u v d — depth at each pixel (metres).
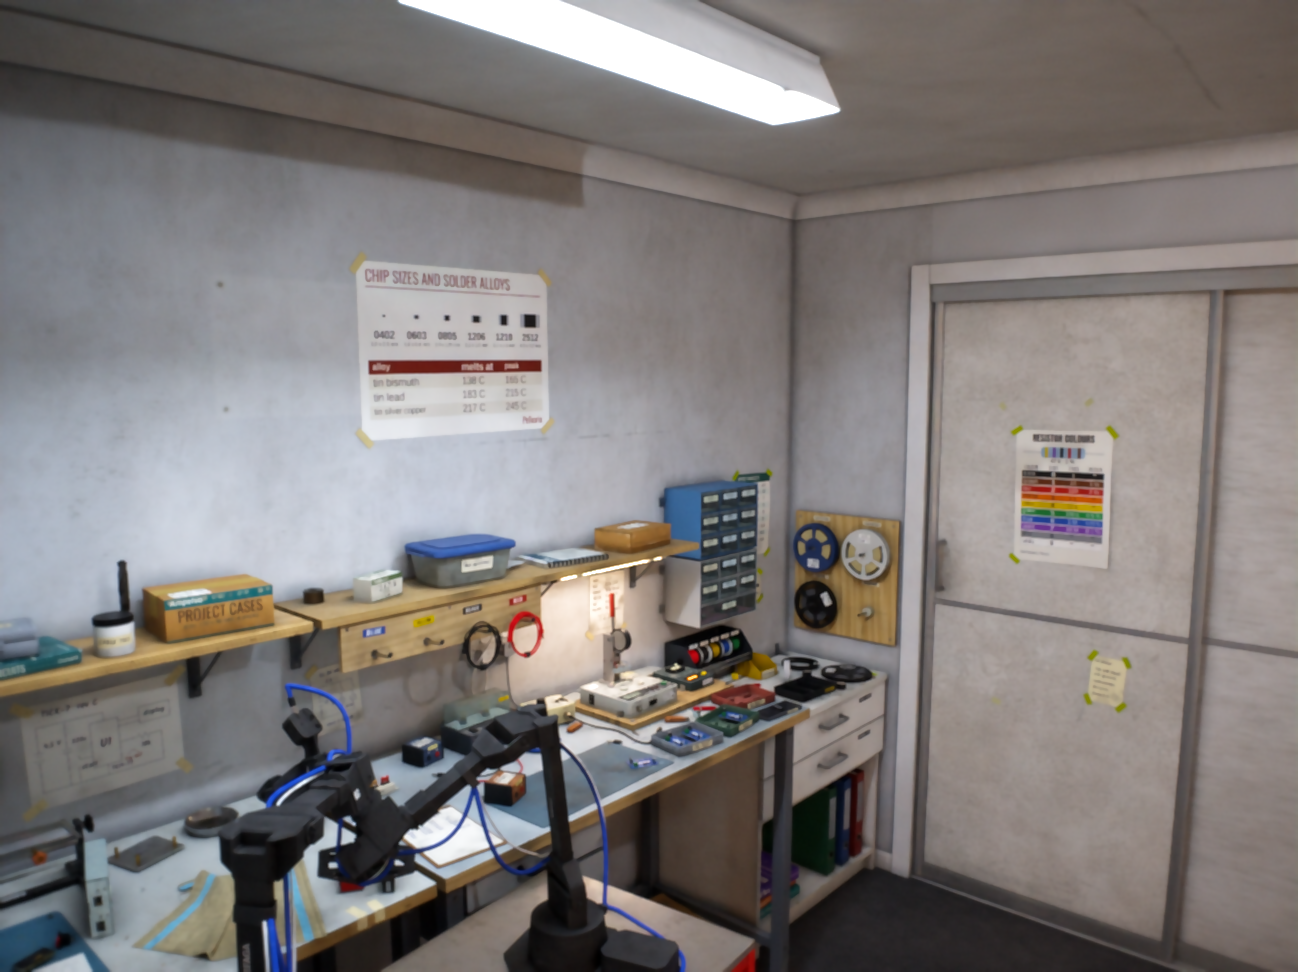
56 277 1.737
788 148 2.700
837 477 3.486
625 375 2.907
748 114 1.924
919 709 3.360
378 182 2.228
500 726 1.515
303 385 2.129
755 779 2.874
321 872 1.486
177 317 1.910
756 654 3.438
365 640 2.052
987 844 3.237
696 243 3.108
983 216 3.040
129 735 1.895
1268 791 2.681
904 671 3.351
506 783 2.054
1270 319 2.584
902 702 3.366
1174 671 2.795
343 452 2.217
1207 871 2.806
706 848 3.030
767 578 3.561
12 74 1.651
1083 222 2.837
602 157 2.717
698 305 3.140
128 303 1.837
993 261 3.015
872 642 3.447
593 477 2.838
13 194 1.671
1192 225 2.640
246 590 1.876
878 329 3.324
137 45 1.757
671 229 3.012
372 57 1.899
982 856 3.253
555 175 2.635
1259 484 2.638
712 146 2.680
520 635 2.670
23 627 1.609
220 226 1.960
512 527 2.619
